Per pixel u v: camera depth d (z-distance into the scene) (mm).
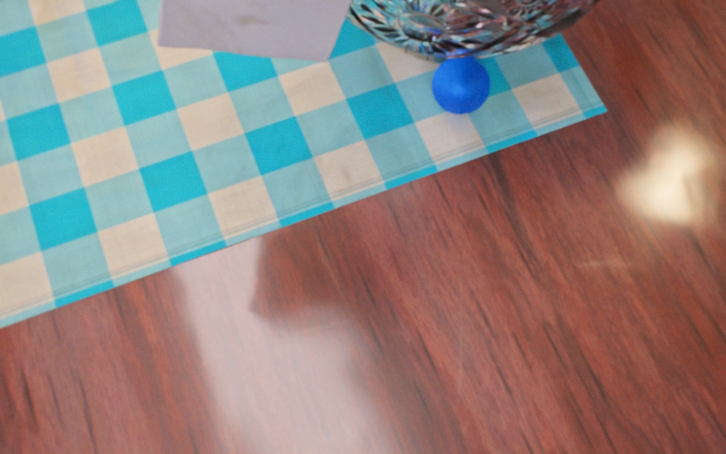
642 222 585
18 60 633
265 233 579
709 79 633
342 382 538
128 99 620
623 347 549
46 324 552
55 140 606
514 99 623
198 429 525
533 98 624
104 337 548
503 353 546
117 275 565
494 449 522
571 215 586
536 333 552
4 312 554
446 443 523
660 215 587
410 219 584
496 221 584
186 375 539
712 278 568
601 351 547
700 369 543
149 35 644
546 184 596
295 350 546
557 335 551
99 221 581
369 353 545
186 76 629
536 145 609
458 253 574
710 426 528
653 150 608
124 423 526
